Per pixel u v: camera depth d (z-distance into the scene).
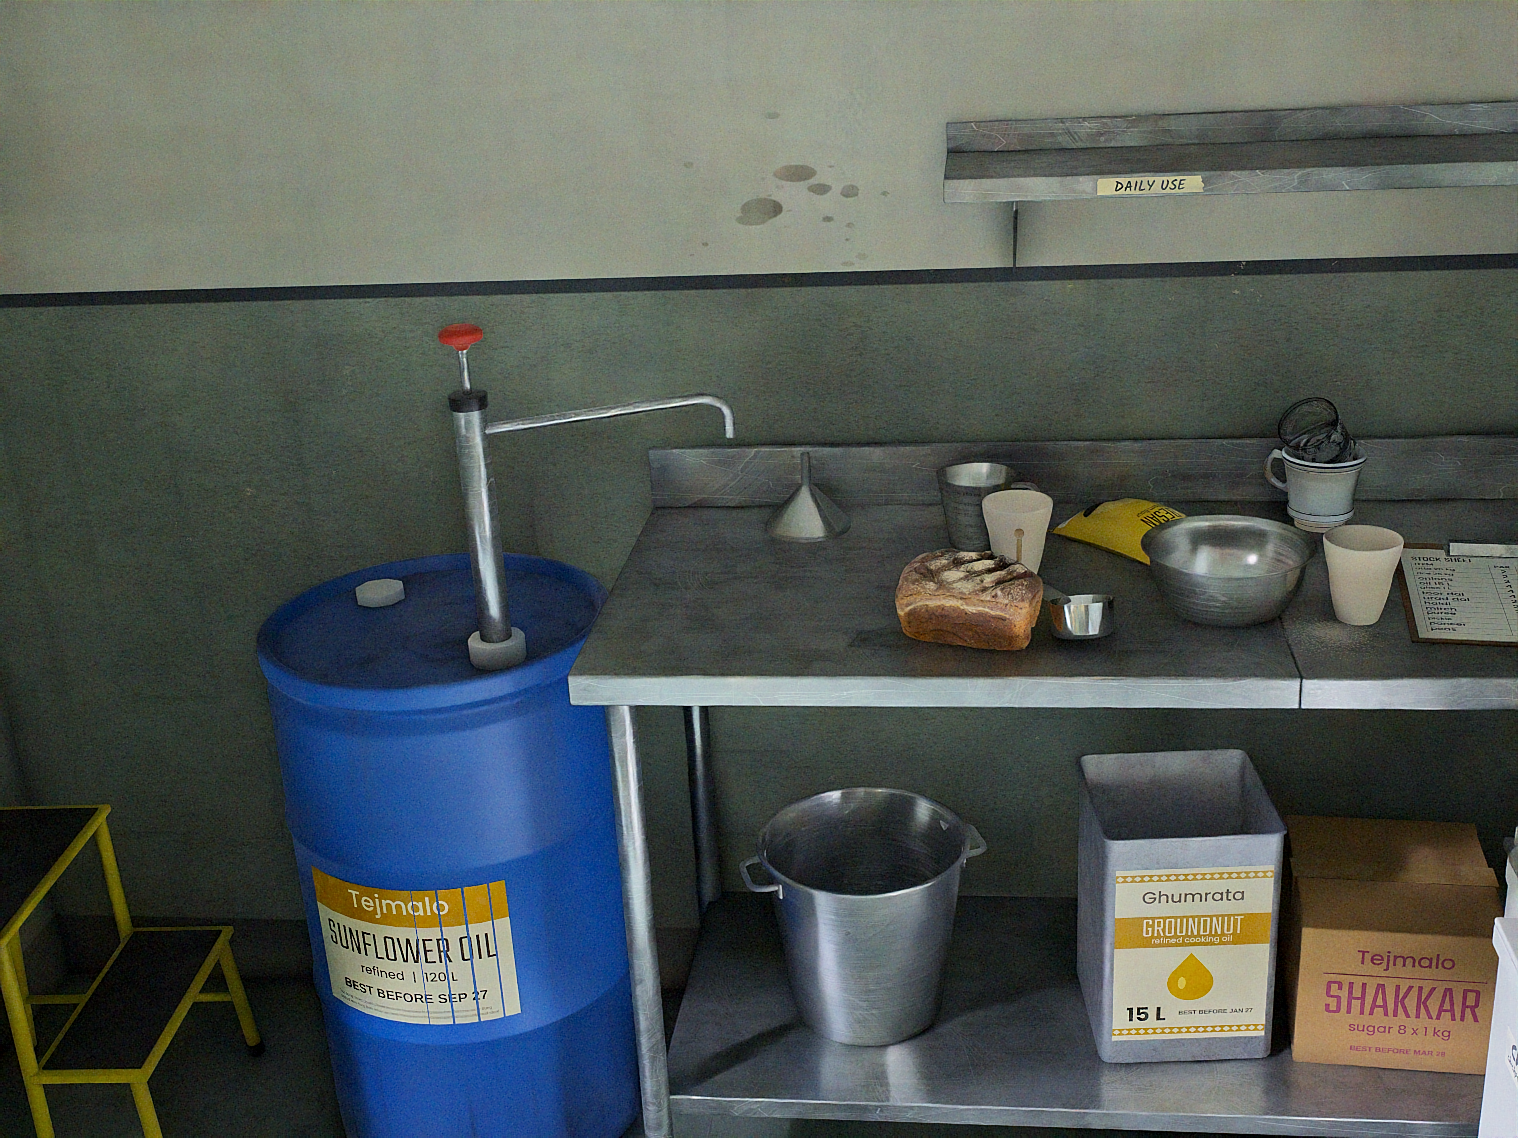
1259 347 2.453
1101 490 2.534
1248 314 2.438
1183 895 2.277
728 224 2.477
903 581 2.104
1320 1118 2.256
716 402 2.193
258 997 3.008
